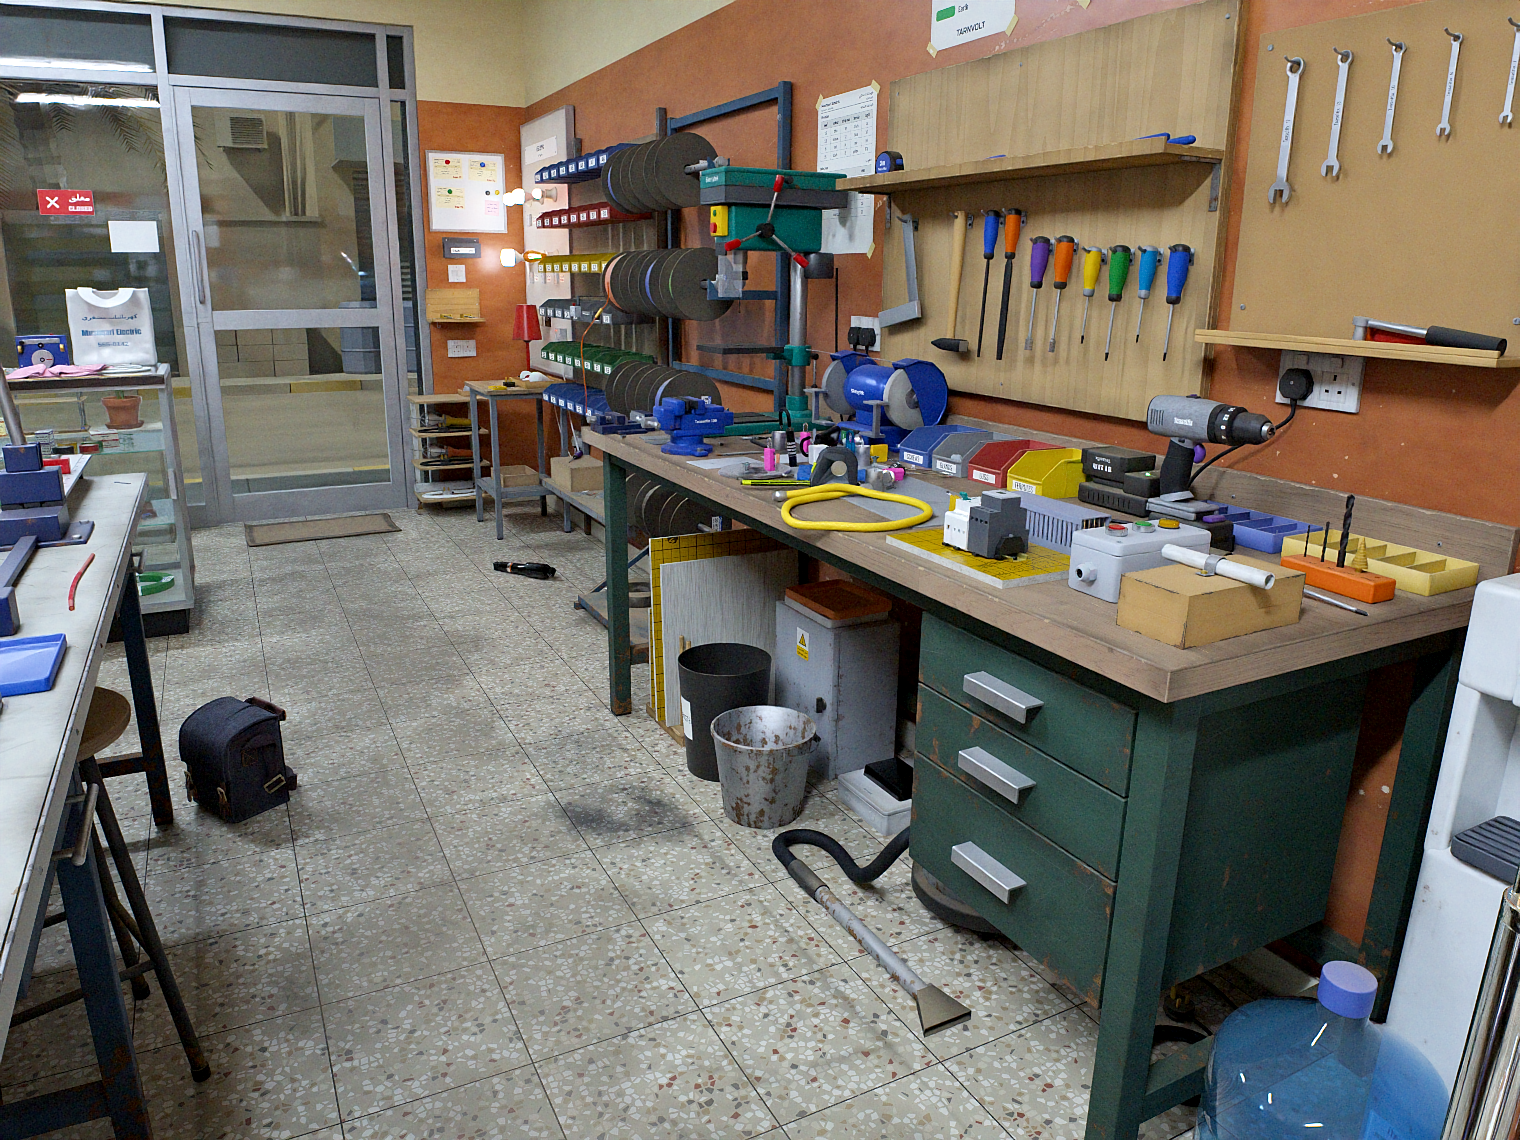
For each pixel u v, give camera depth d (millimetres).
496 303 5587
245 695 3145
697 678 2575
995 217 2223
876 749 2716
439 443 5623
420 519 5437
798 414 2871
